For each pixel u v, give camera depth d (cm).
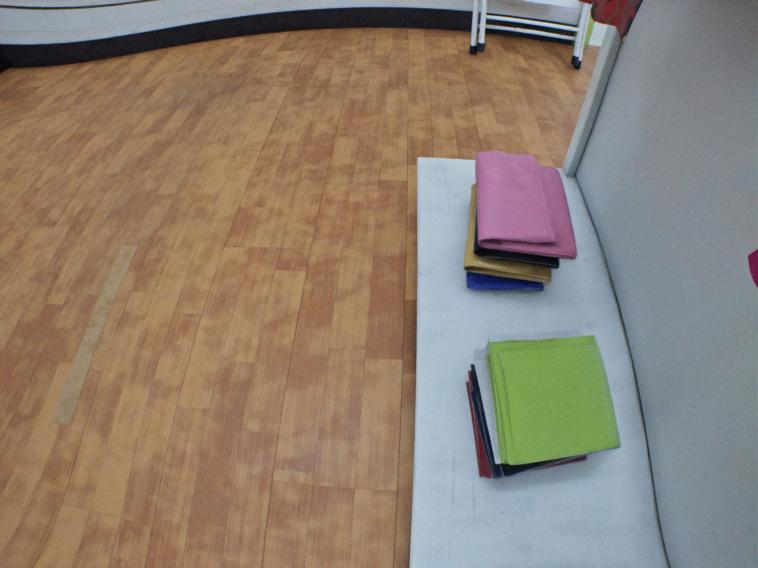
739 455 29.8
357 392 67.6
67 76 153.6
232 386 68.3
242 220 90.0
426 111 113.0
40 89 147.6
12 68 163.9
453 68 129.9
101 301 78.7
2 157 116.4
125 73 147.2
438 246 64.8
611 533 40.0
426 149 102.4
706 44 34.3
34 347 72.5
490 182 55.2
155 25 149.6
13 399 65.7
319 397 67.2
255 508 56.9
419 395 51.5
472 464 46.4
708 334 35.4
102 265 84.5
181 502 56.9
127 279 81.9
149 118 120.4
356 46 142.1
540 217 51.4
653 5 41.9
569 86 125.8
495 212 52.2
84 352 71.8
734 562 29.6
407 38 146.3
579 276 61.1
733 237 32.0
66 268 84.6
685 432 37.6
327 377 69.1
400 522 55.8
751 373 29.3
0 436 61.5
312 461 61.2
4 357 71.1
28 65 162.9
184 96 126.9
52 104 137.5
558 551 39.6
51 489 56.5
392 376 69.0
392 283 79.4
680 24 37.7
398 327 74.1
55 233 91.8
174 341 73.3
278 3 144.8
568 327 56.2
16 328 75.2
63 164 110.2
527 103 117.0
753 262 17.4
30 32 150.9
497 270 57.0
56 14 144.4
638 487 42.8
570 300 58.7
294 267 82.1
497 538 41.2
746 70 30.2
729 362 32.0
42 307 78.3
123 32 151.2
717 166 33.7
